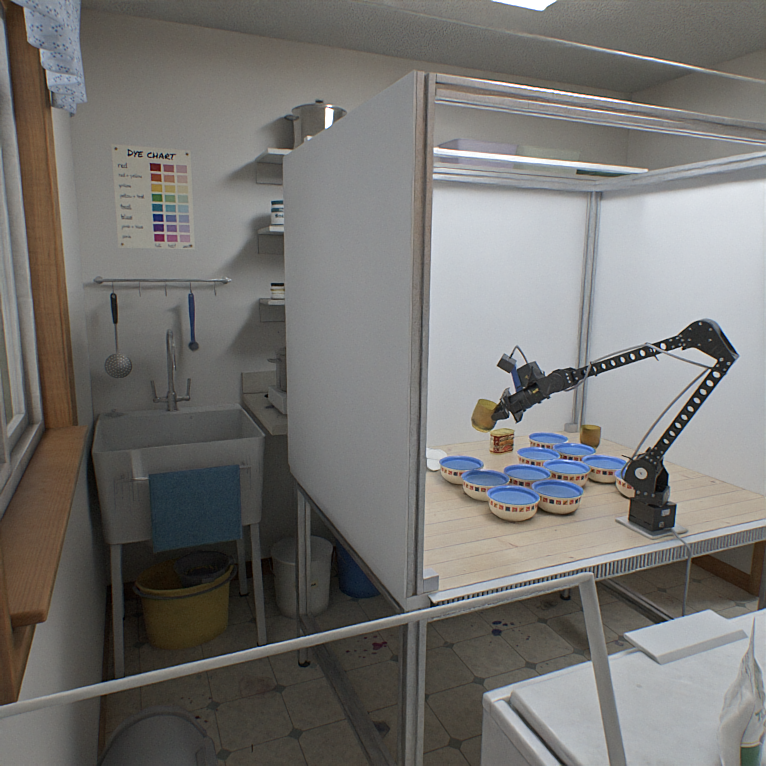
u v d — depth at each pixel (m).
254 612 2.627
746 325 1.916
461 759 1.850
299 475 2.027
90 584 1.897
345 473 1.587
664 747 0.705
